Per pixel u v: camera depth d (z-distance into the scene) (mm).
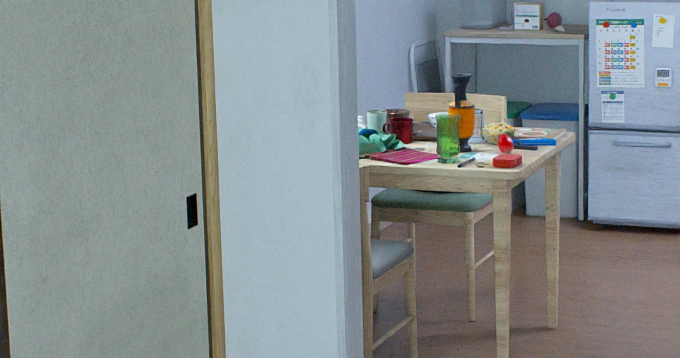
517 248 6998
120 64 3484
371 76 7206
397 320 5960
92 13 3366
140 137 3581
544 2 7771
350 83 3817
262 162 3871
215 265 3928
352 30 3812
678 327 5787
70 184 3320
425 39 7819
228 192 3920
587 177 7700
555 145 5471
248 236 3922
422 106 6287
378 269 4971
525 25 7506
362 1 7060
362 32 7078
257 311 3952
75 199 3341
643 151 7120
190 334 3852
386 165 5197
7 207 3113
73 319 3357
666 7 6965
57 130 3264
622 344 5605
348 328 3884
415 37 7718
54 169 3261
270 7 3787
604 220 7244
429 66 7823
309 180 3834
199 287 3884
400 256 5141
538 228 7359
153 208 3652
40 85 3198
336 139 3779
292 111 3816
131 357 3593
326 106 3782
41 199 3222
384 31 7328
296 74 3795
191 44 3783
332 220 3831
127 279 3559
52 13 3225
